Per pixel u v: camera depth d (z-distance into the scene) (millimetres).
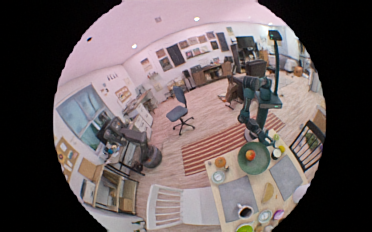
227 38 2586
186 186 1141
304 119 785
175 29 2062
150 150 1678
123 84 2651
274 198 218
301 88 1204
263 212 189
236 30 2260
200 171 1258
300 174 184
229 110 2007
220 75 3369
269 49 2469
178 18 1300
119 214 591
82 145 790
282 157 368
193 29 2308
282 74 2160
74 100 734
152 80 3502
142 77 3315
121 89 2481
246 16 1224
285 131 982
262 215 178
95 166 864
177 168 1444
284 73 2151
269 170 370
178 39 2552
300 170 202
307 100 887
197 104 2748
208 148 1519
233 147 1330
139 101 2588
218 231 452
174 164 1527
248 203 293
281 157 374
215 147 1477
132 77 3195
